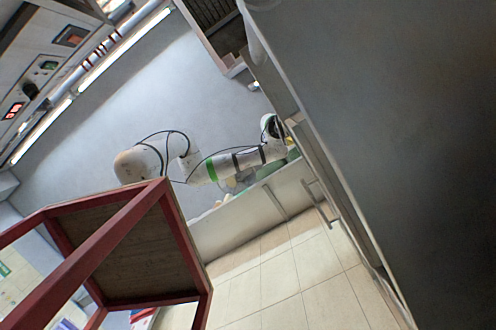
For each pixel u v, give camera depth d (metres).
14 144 1.205
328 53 0.187
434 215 0.243
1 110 0.475
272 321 0.886
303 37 0.183
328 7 0.174
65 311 2.483
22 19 0.331
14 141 1.200
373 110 0.204
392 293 0.633
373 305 0.708
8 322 0.164
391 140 0.213
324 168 0.484
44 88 0.533
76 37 0.449
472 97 0.197
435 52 0.184
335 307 0.783
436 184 0.230
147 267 0.601
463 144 0.214
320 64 0.190
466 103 0.199
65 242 0.558
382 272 0.709
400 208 0.240
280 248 1.264
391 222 0.246
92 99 2.101
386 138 0.213
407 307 0.298
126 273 0.610
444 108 0.201
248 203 1.436
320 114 0.205
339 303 0.787
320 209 0.582
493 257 0.268
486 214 0.243
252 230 1.508
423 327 0.314
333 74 0.193
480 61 0.185
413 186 0.230
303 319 0.816
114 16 1.063
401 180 0.228
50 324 2.261
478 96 0.196
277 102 0.556
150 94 2.092
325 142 0.215
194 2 1.596
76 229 0.560
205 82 2.057
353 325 0.692
